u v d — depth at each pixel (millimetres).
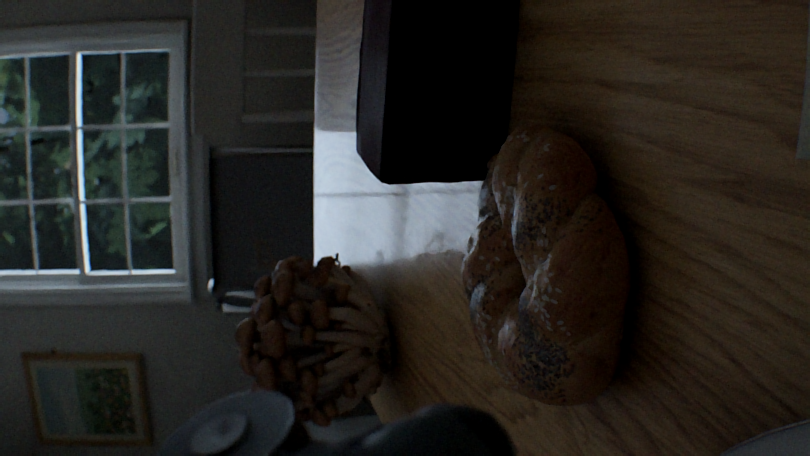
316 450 59
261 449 61
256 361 443
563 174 198
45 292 2542
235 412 69
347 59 584
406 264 424
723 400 153
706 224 161
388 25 253
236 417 67
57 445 2640
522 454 266
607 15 201
